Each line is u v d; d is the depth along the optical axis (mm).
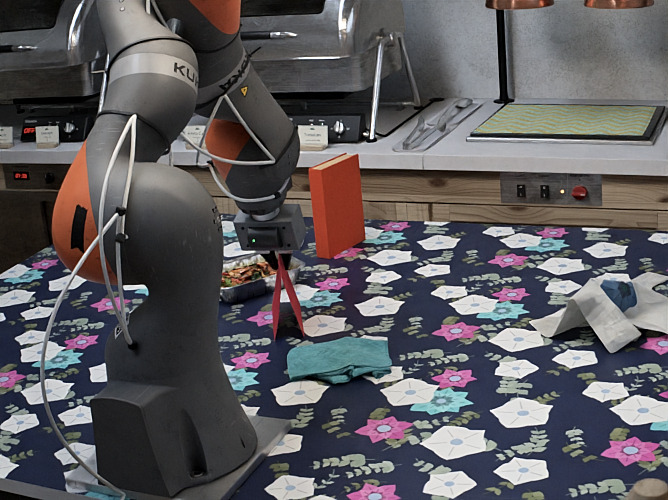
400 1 3220
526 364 1900
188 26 1677
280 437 1665
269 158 1886
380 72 3007
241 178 1918
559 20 3330
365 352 1933
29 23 3616
